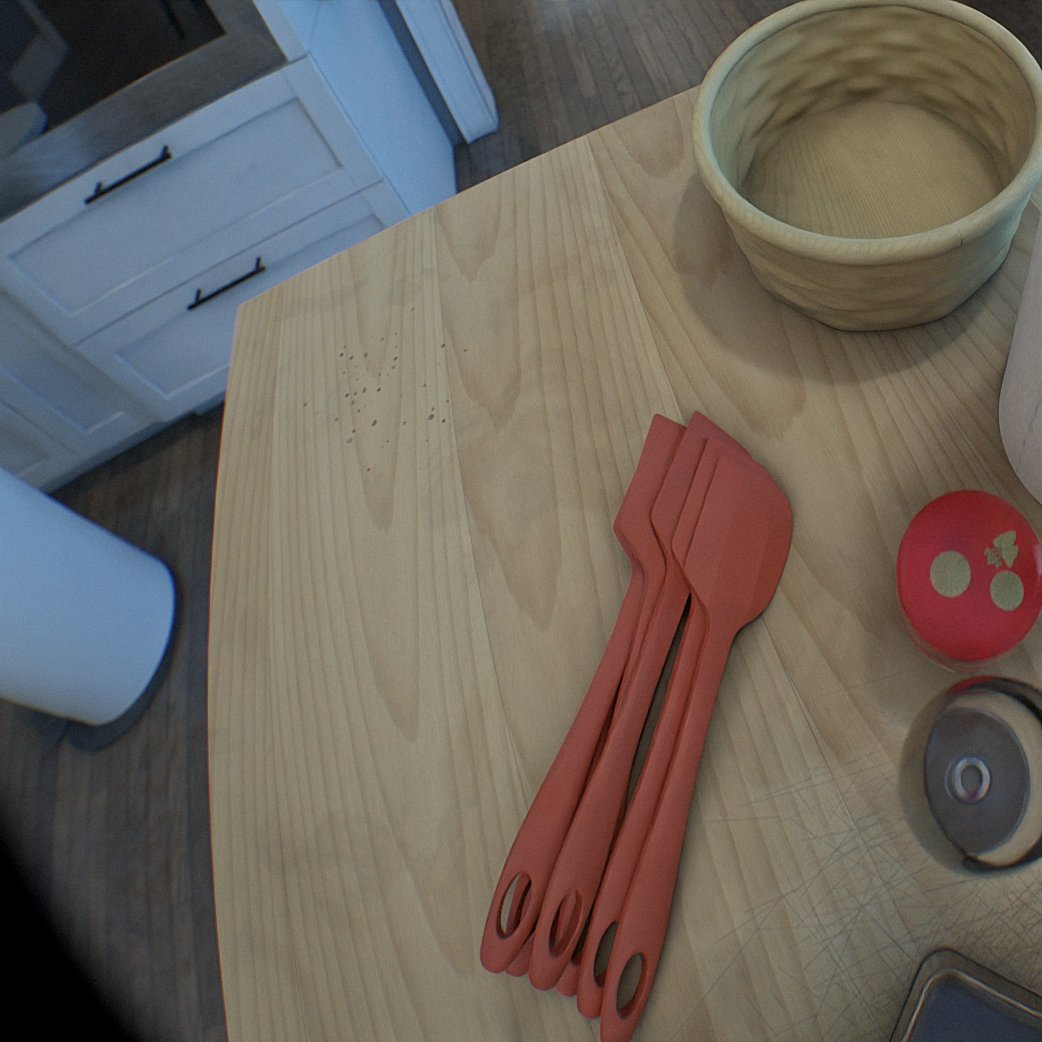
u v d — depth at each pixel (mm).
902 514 340
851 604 312
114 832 744
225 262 1101
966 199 470
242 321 410
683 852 243
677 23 2269
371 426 364
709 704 271
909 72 517
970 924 227
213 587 292
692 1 2357
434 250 453
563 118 1964
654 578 293
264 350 395
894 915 230
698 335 409
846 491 348
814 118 525
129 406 1113
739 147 466
